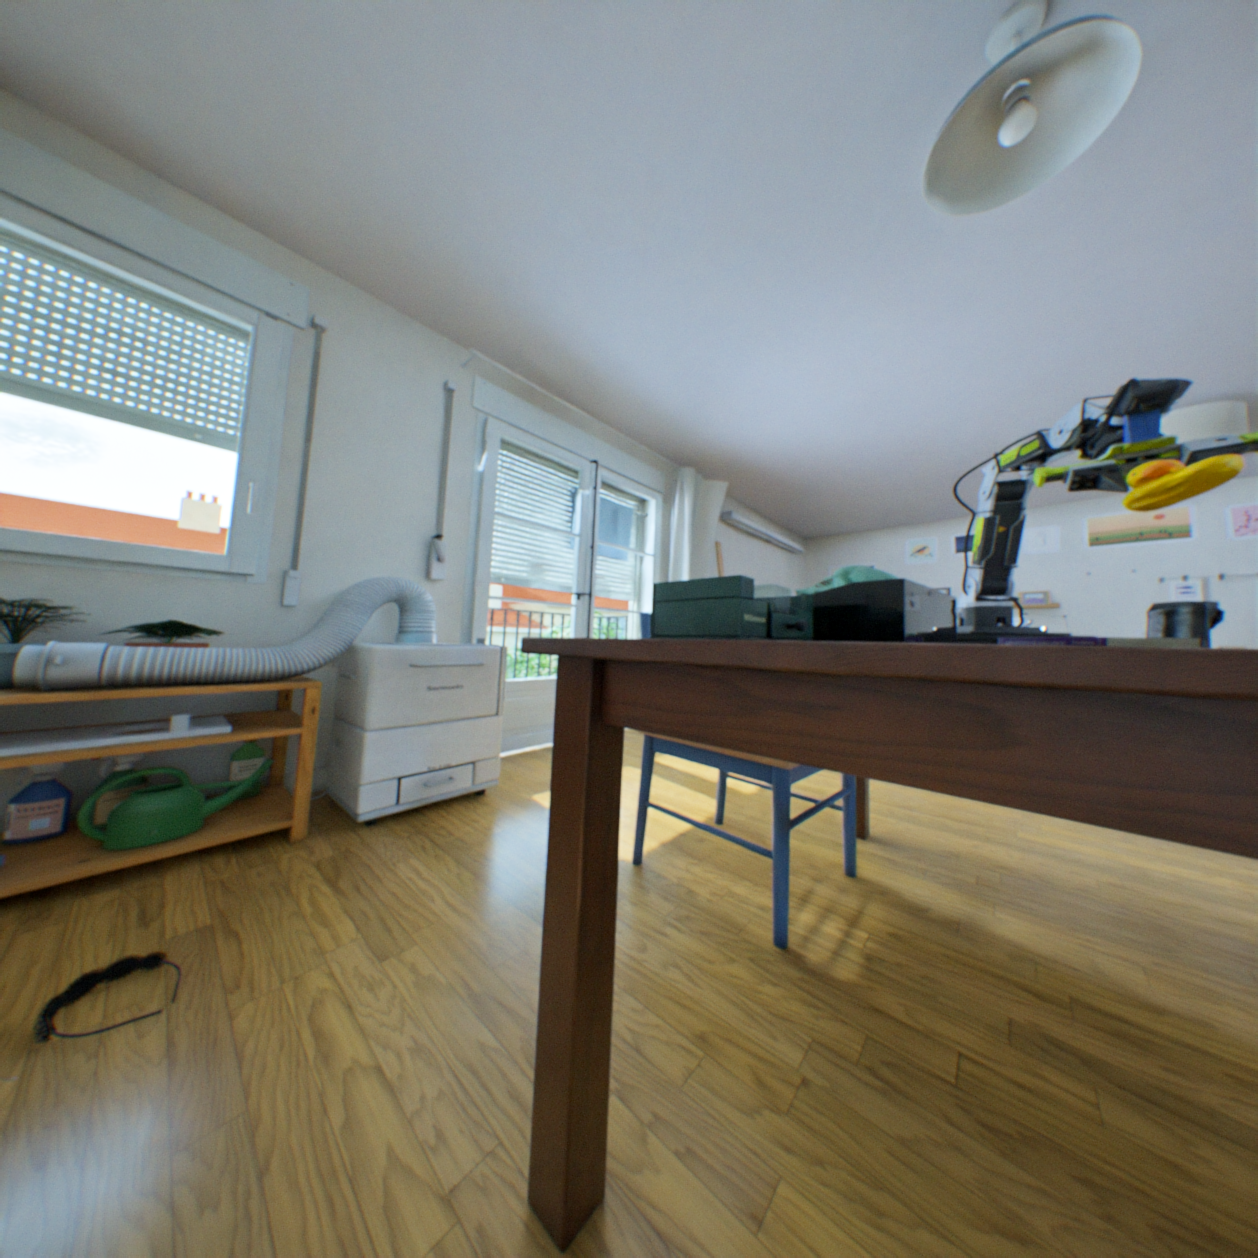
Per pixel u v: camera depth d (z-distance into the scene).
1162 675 0.160
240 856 1.028
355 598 1.309
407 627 1.472
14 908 0.819
